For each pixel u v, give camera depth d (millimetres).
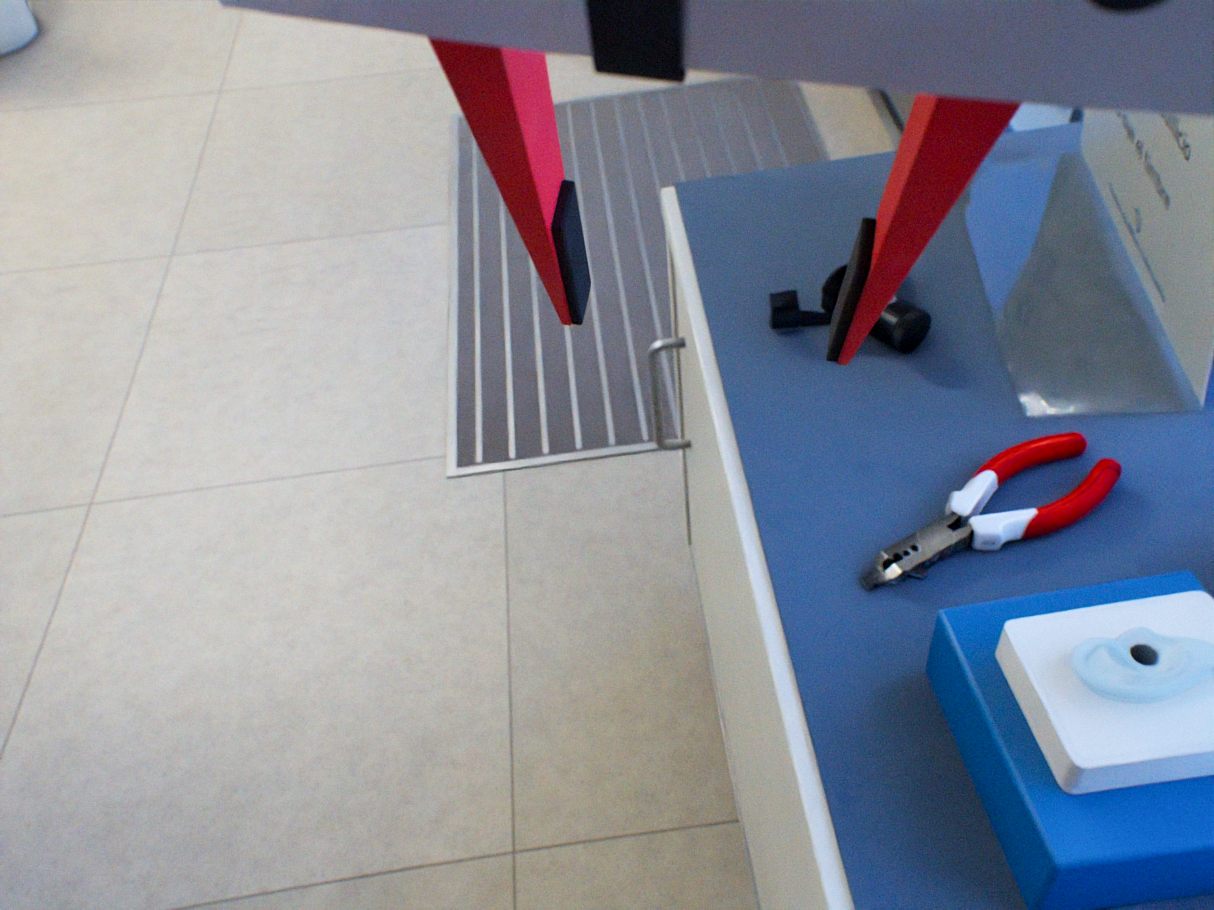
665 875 1111
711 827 1141
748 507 677
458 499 1491
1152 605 502
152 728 1288
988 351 749
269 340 1771
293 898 1134
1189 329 691
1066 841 458
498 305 1779
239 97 2346
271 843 1176
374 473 1541
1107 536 634
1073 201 852
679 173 2000
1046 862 460
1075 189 867
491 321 1751
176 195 2096
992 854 515
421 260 1889
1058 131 925
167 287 1894
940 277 809
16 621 1417
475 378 1658
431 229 1952
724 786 1170
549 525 1444
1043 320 766
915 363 748
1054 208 853
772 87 2182
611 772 1192
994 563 627
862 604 615
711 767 1186
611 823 1153
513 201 146
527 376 1651
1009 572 622
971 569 625
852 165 922
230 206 2056
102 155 2217
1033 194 863
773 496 676
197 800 1219
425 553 1430
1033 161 899
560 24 84
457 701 1271
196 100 2349
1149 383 715
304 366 1718
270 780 1226
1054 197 863
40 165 2205
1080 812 466
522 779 1196
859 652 594
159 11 2660
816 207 886
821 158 1990
